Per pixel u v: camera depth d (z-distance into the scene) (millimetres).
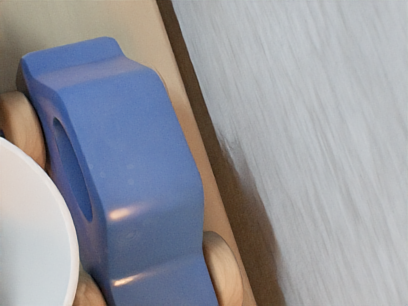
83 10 456
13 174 317
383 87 341
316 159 392
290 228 424
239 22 430
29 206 322
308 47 381
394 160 343
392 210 350
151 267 385
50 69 401
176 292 387
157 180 370
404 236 347
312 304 419
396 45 329
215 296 393
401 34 326
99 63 403
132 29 460
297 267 425
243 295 402
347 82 361
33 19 448
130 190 366
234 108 451
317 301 414
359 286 381
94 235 377
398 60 330
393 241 354
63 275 306
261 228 450
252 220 457
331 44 366
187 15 479
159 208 371
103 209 363
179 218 377
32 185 314
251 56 426
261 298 464
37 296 333
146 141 374
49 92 383
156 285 385
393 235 353
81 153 368
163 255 384
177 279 388
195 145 449
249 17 421
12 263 352
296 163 408
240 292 400
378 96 345
